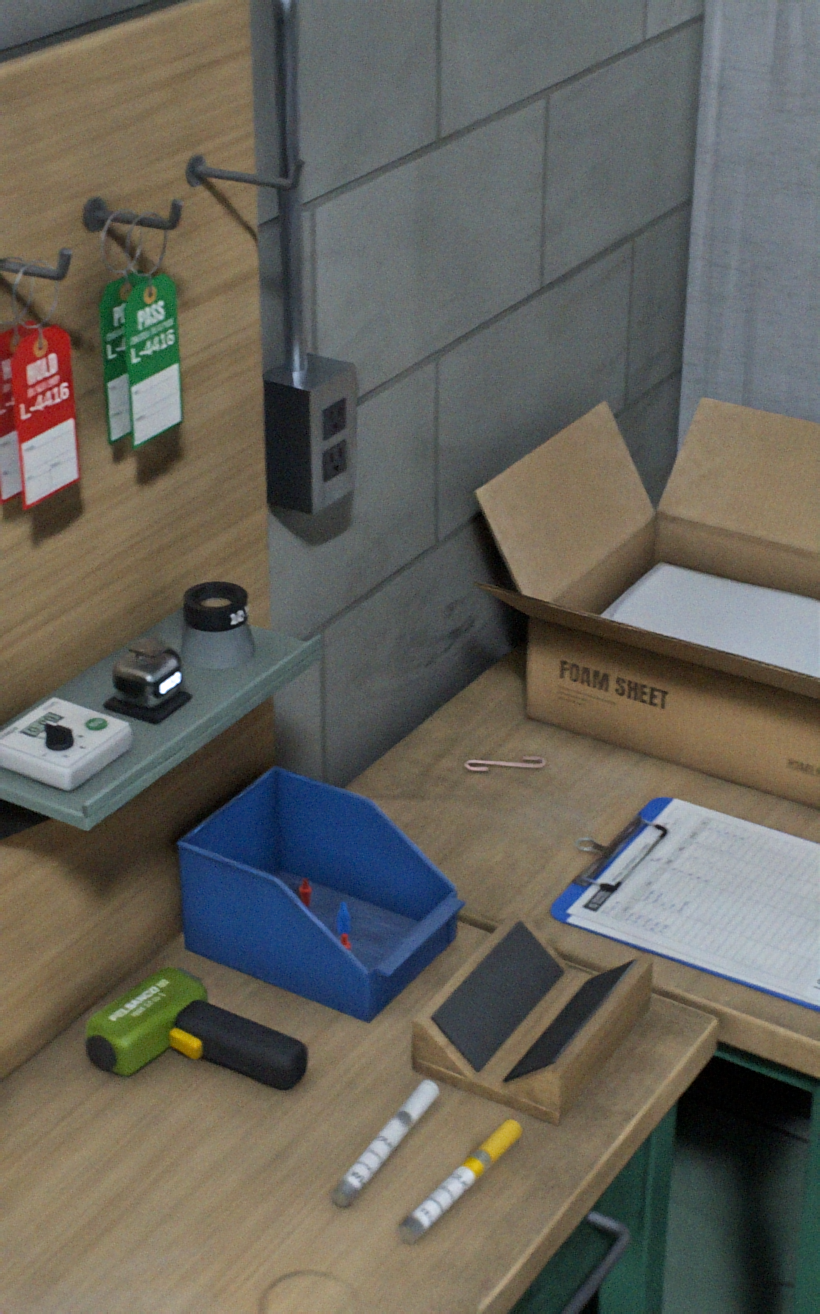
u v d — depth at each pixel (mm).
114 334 1653
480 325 2244
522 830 2136
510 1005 1865
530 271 2304
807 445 2418
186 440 1806
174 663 1705
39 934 1810
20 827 1693
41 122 1566
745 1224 2607
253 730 2006
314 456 1938
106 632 1781
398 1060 1845
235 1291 1625
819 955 1960
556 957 1928
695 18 2478
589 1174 1731
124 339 1665
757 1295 2512
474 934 1994
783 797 2182
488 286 2238
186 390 1789
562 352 2413
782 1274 2540
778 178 2528
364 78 1957
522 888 2054
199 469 1832
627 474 2437
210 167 1742
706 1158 2703
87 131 1609
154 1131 1772
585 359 2464
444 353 2197
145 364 1657
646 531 2449
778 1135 2738
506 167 2207
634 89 2398
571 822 2148
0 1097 1808
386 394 2124
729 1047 1958
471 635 2402
